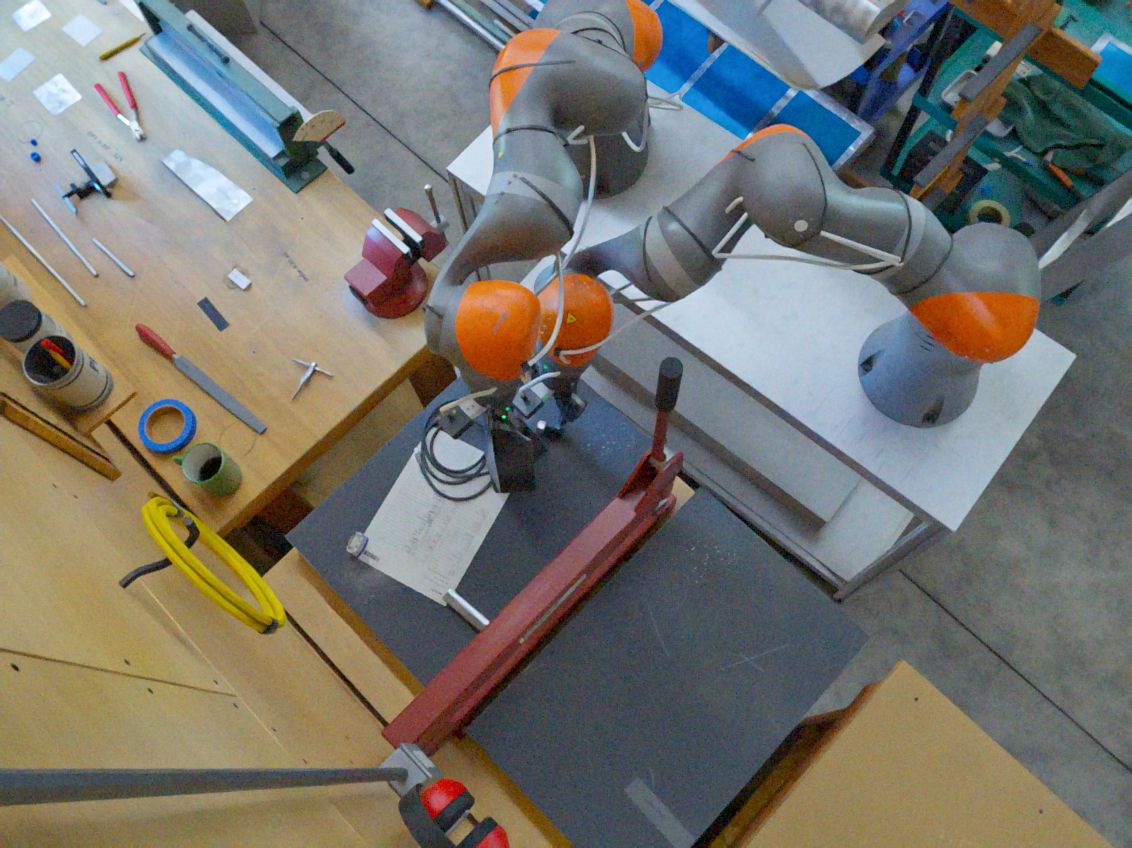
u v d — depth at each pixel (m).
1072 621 2.575
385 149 3.176
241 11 3.266
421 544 1.792
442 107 3.230
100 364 1.442
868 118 2.979
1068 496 2.699
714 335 1.926
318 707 1.409
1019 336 1.476
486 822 1.145
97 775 0.530
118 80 2.184
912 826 1.587
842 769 1.622
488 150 2.098
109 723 0.703
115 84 2.180
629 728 1.668
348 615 1.836
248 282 1.975
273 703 1.192
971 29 2.958
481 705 1.760
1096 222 2.335
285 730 1.132
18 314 1.391
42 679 0.665
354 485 1.837
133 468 1.757
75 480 1.266
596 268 1.559
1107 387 2.812
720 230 1.419
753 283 1.965
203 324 1.954
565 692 1.692
